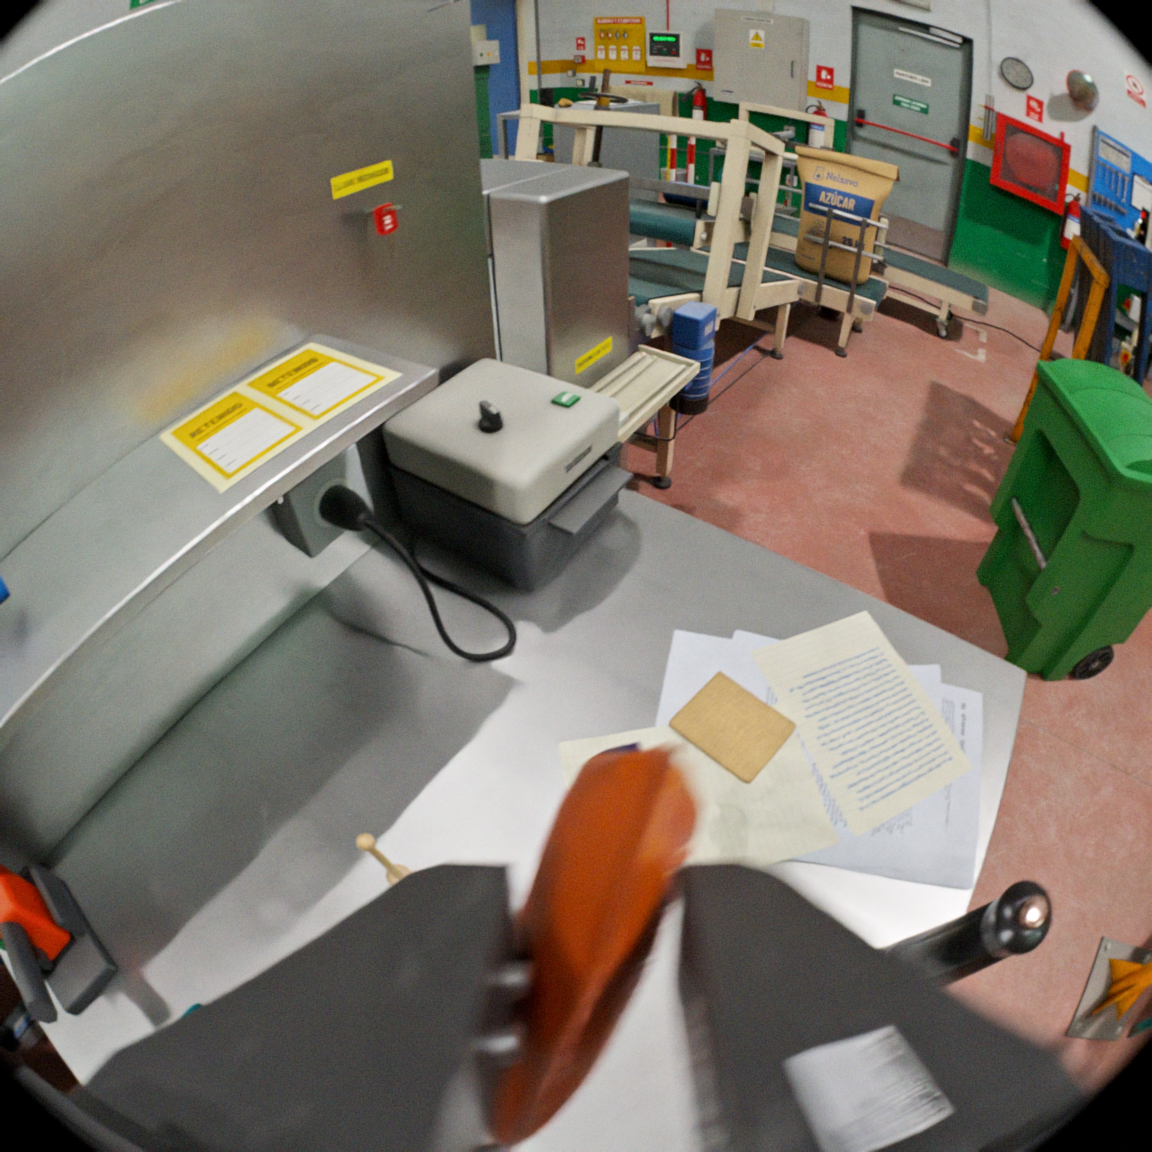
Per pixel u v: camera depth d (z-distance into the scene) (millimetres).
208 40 281
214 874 435
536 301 965
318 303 509
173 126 307
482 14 4205
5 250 242
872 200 2286
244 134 362
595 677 582
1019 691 532
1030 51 2194
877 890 416
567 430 599
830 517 1969
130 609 305
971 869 411
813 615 622
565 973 75
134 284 352
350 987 54
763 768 506
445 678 585
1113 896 936
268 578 592
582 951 74
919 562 1814
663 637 612
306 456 386
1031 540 1364
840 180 2339
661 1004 371
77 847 429
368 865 454
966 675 554
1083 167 2583
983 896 1063
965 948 234
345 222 489
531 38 4247
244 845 458
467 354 711
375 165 481
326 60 376
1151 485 916
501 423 594
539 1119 67
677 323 1576
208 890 423
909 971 51
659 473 2054
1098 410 1057
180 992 349
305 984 54
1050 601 1271
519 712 558
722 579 662
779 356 2717
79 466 372
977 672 555
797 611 627
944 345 2935
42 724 395
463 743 536
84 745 442
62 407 340
